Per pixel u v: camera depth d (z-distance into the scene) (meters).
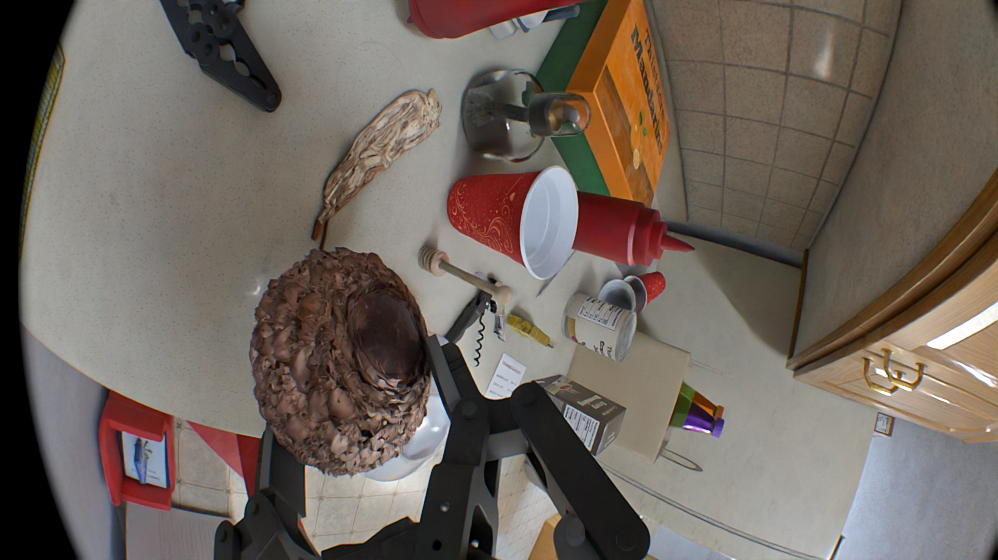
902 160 0.185
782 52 0.311
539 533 3.389
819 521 0.471
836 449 0.511
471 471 0.073
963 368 0.113
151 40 0.053
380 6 0.182
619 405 0.495
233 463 0.695
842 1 0.181
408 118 0.228
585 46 0.320
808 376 0.510
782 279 0.728
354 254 0.120
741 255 0.813
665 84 0.489
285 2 0.125
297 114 0.161
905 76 0.147
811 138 0.394
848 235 0.376
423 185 0.263
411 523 0.069
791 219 0.604
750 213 0.687
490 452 0.097
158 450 0.387
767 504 0.574
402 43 0.208
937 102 0.092
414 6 0.163
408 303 0.124
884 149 0.234
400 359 0.107
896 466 0.659
